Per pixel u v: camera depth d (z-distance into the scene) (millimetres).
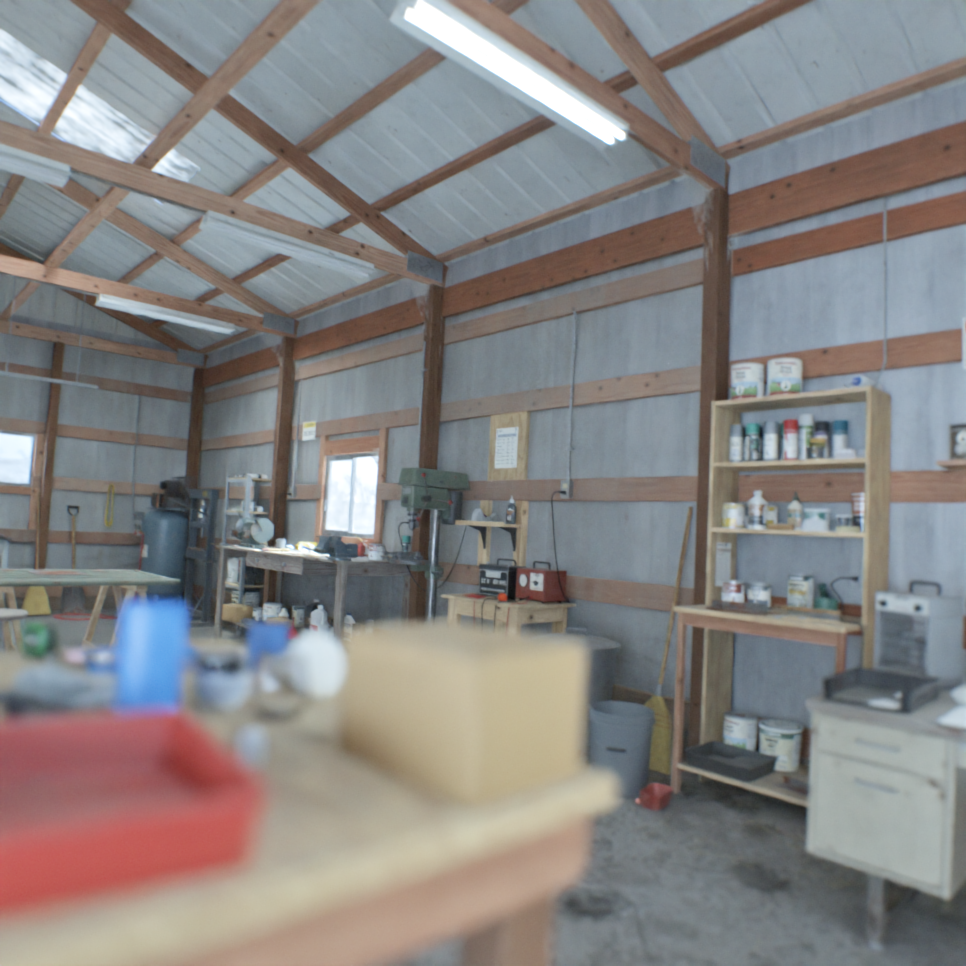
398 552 4878
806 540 3516
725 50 3364
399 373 6170
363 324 6509
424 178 4806
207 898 587
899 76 3203
